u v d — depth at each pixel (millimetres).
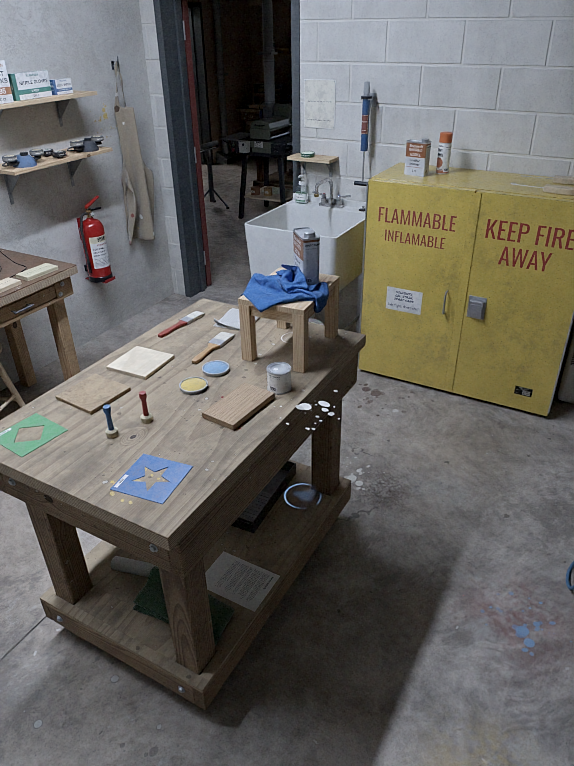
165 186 4266
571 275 2758
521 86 2895
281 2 8464
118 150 3846
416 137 3255
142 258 4300
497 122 3023
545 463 2860
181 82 3946
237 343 2115
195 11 7860
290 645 2053
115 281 4120
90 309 3980
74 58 3382
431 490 2713
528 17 2751
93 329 4050
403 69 3123
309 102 3451
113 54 3615
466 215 2867
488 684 1916
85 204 3721
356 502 2655
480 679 1932
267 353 2048
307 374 1923
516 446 2977
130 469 1528
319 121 3476
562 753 1727
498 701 1867
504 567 2326
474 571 2312
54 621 2028
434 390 3435
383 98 3243
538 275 2832
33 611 2186
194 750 1757
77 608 1956
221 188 7631
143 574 2043
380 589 2248
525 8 2737
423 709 1851
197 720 1834
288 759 1731
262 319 2279
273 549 2164
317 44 3281
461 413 3233
